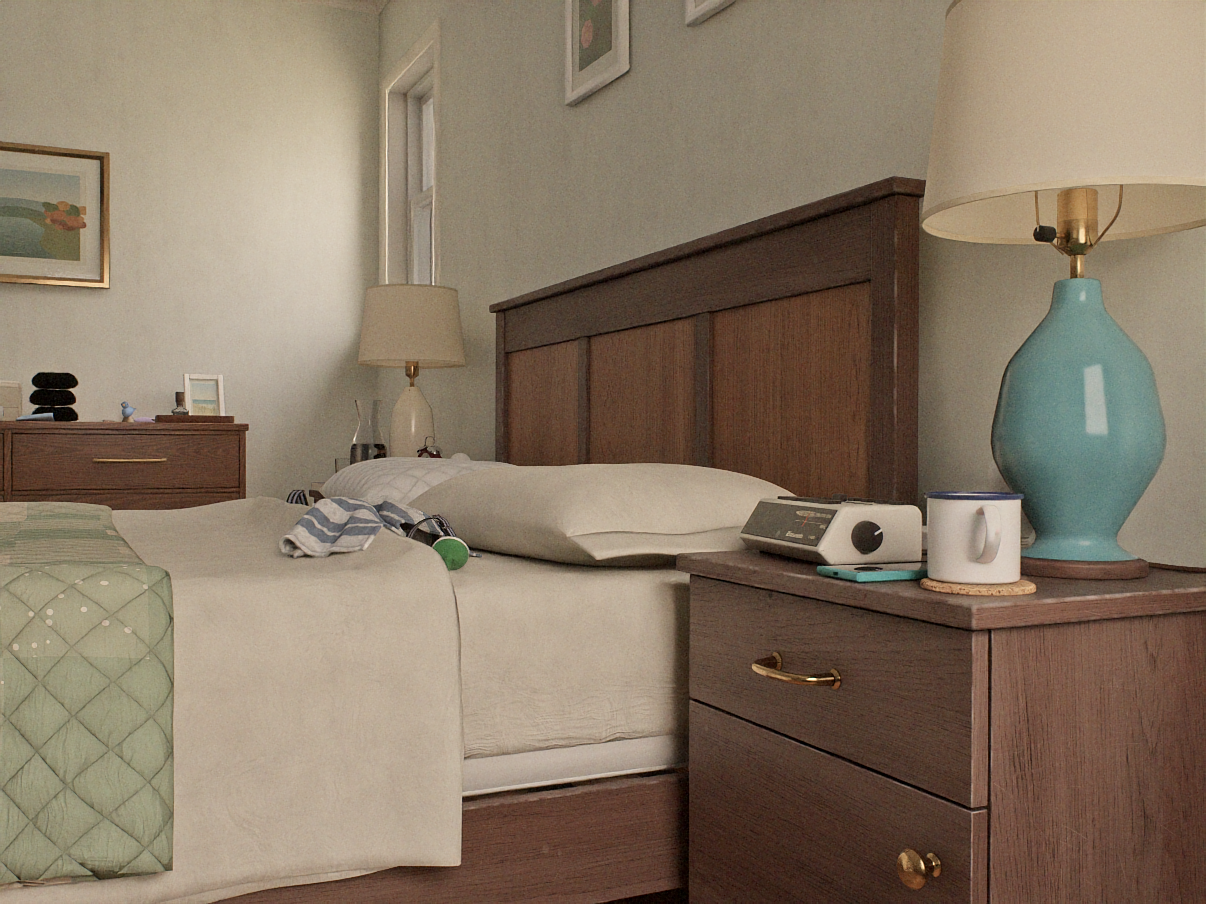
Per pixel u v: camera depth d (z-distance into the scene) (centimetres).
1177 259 128.4
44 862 110.4
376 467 239.7
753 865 125.8
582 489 154.0
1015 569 103.3
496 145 324.8
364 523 162.4
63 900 114.2
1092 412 110.4
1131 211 129.0
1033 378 114.0
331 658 126.4
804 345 181.7
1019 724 98.0
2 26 385.9
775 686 121.9
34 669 112.4
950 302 160.8
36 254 389.1
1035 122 106.2
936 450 163.4
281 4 425.4
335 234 434.7
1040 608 97.3
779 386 187.9
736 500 161.3
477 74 339.2
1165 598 103.9
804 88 192.0
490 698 137.8
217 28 415.7
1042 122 105.9
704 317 207.5
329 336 434.0
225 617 123.1
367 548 157.3
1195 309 126.4
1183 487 127.8
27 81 389.3
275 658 123.9
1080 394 111.0
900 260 160.0
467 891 133.2
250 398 421.7
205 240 414.5
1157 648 105.3
